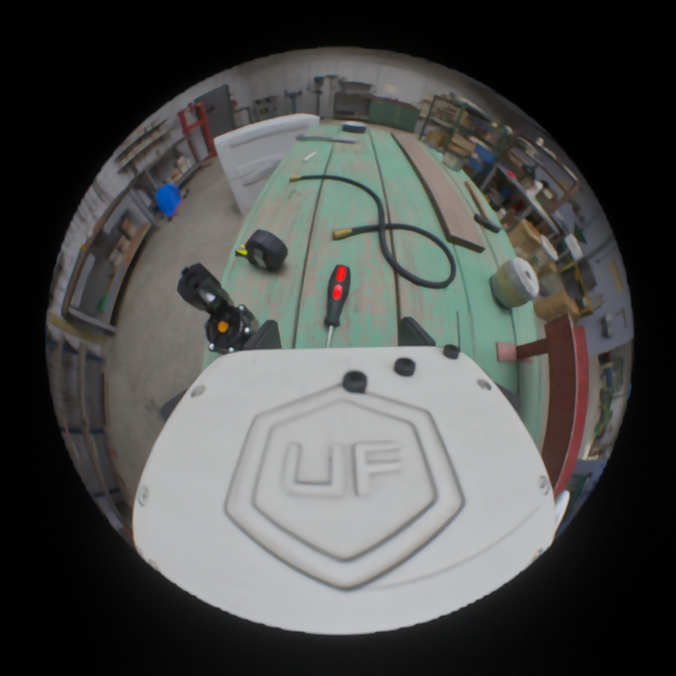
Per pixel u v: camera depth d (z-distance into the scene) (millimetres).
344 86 1248
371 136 498
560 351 141
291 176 336
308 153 404
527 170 485
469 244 326
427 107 1505
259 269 287
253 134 580
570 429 85
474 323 295
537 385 279
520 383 276
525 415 261
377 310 284
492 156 837
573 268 1334
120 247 807
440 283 293
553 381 153
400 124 2193
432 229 341
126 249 912
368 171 385
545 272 939
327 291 265
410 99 1396
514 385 274
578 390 126
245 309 214
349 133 492
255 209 322
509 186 1348
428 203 368
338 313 257
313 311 276
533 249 768
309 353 57
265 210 321
